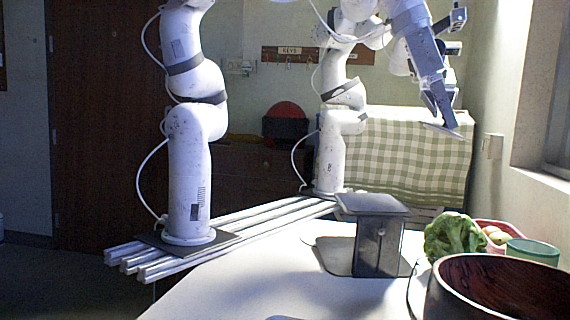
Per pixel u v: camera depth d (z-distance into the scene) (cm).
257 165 195.2
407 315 70.4
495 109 144.1
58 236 275.1
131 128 250.4
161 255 86.7
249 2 222.2
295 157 190.1
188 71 84.9
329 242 100.0
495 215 133.4
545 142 119.9
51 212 273.8
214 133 92.0
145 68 242.6
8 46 264.1
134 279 239.7
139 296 219.9
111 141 255.0
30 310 200.9
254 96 228.7
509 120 127.8
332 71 140.0
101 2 243.7
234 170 198.5
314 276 84.1
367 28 119.7
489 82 155.3
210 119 88.8
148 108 245.7
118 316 199.3
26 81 264.5
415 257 97.9
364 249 82.8
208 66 90.4
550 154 118.6
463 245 86.0
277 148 198.4
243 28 224.0
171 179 88.4
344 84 140.2
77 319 195.0
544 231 95.6
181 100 240.2
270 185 195.0
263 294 75.1
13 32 261.8
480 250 87.5
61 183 268.6
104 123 254.5
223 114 95.8
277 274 84.1
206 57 232.5
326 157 141.4
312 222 122.0
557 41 116.8
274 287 78.2
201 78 87.1
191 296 73.0
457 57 200.8
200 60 87.0
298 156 189.7
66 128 261.8
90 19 247.0
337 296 75.9
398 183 161.5
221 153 198.9
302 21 216.7
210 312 67.9
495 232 101.0
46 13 253.6
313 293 76.6
